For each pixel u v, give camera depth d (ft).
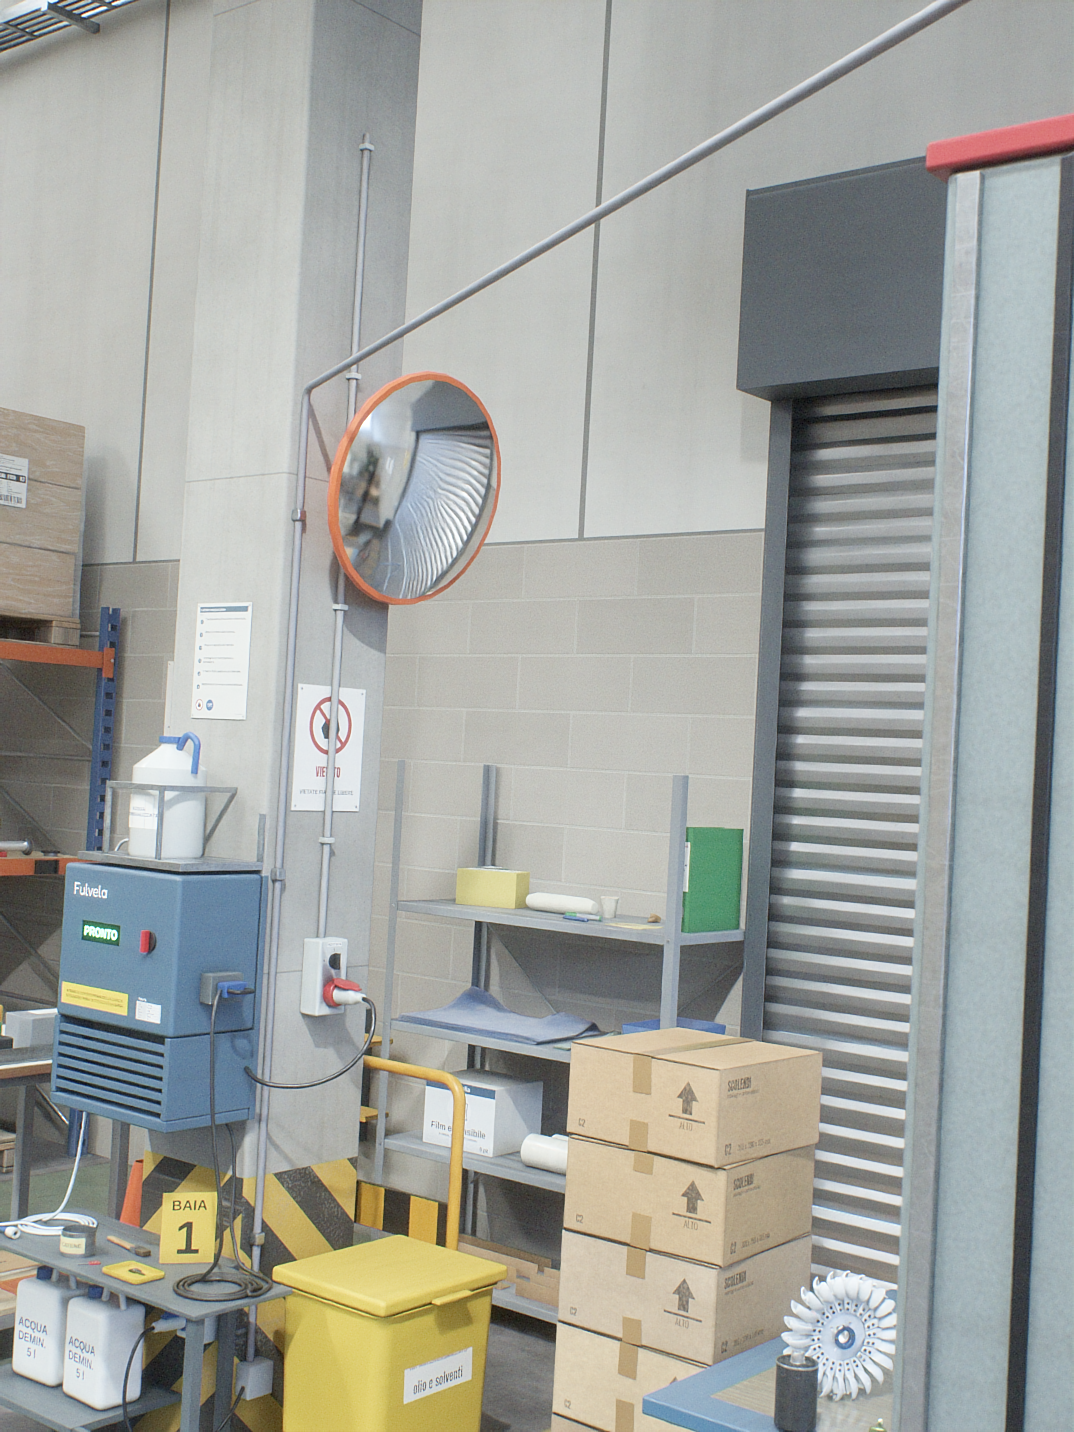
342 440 13.781
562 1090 19.542
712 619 18.643
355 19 14.597
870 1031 16.933
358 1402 13.087
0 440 23.890
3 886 26.563
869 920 17.011
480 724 20.642
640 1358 11.792
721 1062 11.784
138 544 24.970
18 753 25.995
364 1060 15.791
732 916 17.812
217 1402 13.803
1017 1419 5.211
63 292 26.499
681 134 19.290
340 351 14.540
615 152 19.866
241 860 14.034
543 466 20.264
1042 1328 5.209
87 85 26.426
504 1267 14.006
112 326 25.668
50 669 26.133
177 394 24.613
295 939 14.278
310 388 14.035
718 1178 11.525
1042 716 5.293
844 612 17.491
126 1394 13.391
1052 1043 5.242
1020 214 5.468
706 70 19.126
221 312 14.726
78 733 25.136
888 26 17.717
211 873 13.752
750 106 18.729
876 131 17.732
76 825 25.498
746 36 18.817
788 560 17.942
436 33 21.792
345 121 14.530
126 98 25.785
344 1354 13.195
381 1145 19.014
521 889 19.086
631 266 19.622
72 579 24.912
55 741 25.945
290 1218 14.299
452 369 21.274
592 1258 12.089
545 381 20.323
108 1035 13.654
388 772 21.552
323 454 14.412
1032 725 5.342
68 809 25.643
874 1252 16.697
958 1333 5.376
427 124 21.797
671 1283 11.680
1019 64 16.781
